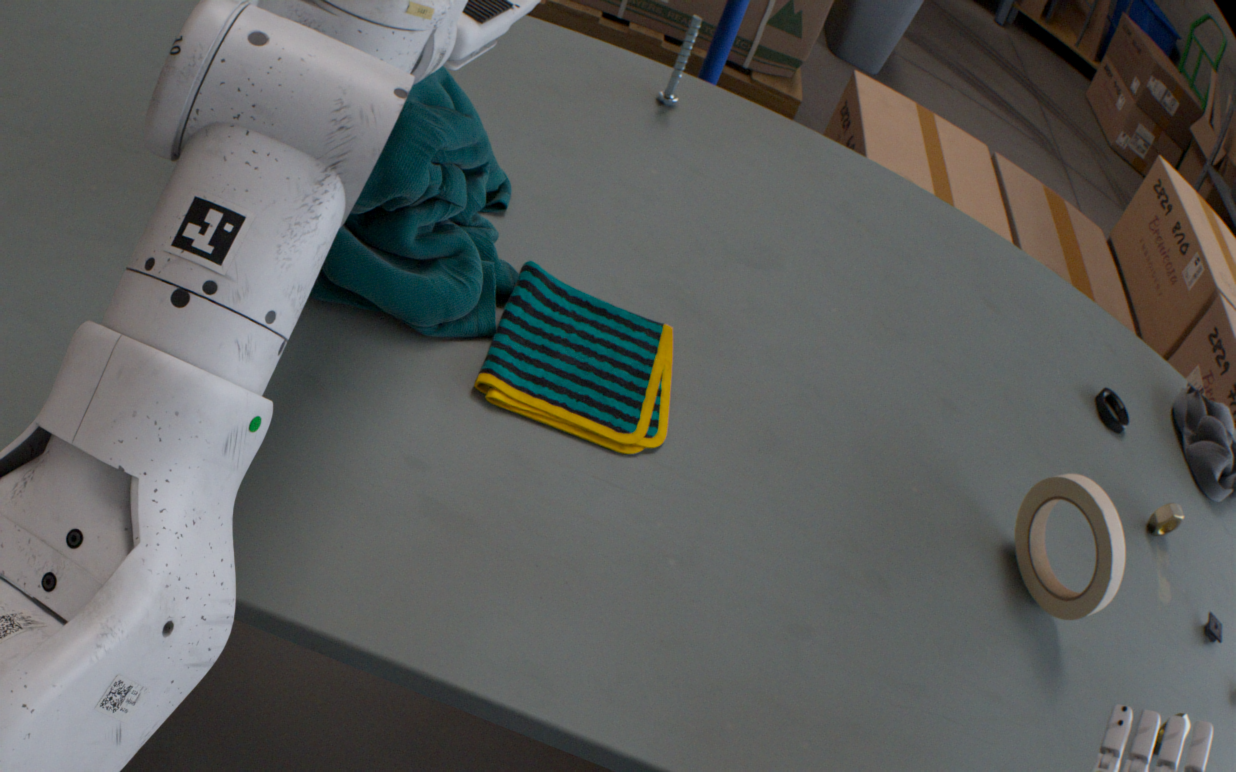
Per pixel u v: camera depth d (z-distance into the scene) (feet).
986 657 1.921
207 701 4.667
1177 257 3.577
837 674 1.911
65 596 1.313
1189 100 5.691
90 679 1.229
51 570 1.330
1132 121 6.920
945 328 2.367
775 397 2.224
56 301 2.326
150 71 2.730
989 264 2.517
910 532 2.064
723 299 2.360
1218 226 3.445
